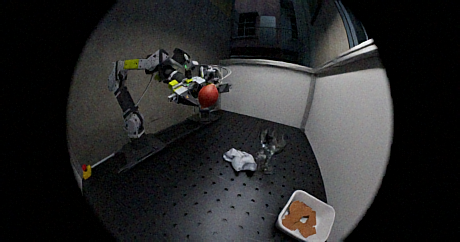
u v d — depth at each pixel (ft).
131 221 0.254
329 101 1.262
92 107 0.681
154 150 1.240
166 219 0.491
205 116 2.651
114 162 0.789
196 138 1.899
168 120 3.254
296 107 2.642
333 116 1.086
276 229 0.479
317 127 1.685
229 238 0.441
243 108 3.515
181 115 3.794
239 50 13.769
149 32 1.475
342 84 0.797
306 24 2.128
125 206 0.359
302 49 3.645
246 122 2.887
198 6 2.271
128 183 0.645
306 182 0.955
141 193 0.629
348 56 0.415
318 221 0.360
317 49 1.815
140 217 0.367
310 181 0.952
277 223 0.480
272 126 2.750
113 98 1.290
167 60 0.928
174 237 0.345
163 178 0.938
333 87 1.097
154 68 0.885
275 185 1.001
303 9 1.696
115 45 0.754
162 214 0.524
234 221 0.611
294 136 2.234
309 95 2.236
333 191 0.544
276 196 0.851
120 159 0.901
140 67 0.792
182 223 0.510
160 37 1.889
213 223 0.576
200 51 3.647
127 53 1.227
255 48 11.881
